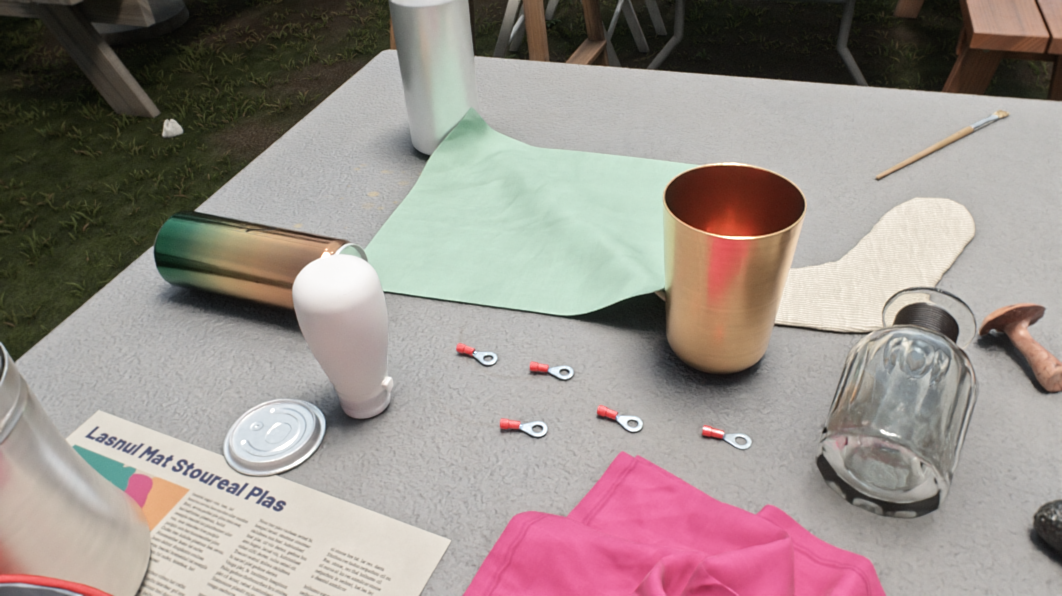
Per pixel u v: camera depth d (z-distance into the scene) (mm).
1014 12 1706
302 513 425
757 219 477
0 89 2806
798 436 450
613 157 708
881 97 780
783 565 355
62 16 2412
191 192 2170
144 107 2539
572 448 451
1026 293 538
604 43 2193
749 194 472
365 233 636
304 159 739
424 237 623
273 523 421
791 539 367
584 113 785
